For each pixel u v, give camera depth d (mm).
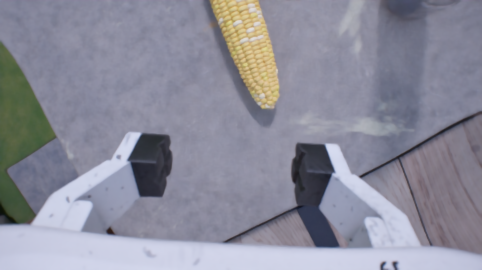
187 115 309
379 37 285
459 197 336
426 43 282
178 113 309
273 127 306
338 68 292
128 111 312
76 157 324
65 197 68
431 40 281
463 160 329
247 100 303
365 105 297
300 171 91
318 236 352
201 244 54
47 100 315
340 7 282
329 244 353
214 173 318
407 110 295
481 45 280
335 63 292
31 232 52
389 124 299
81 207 66
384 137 301
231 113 306
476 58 282
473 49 281
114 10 295
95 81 308
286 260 51
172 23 294
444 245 348
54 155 1240
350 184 79
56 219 62
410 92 292
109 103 311
